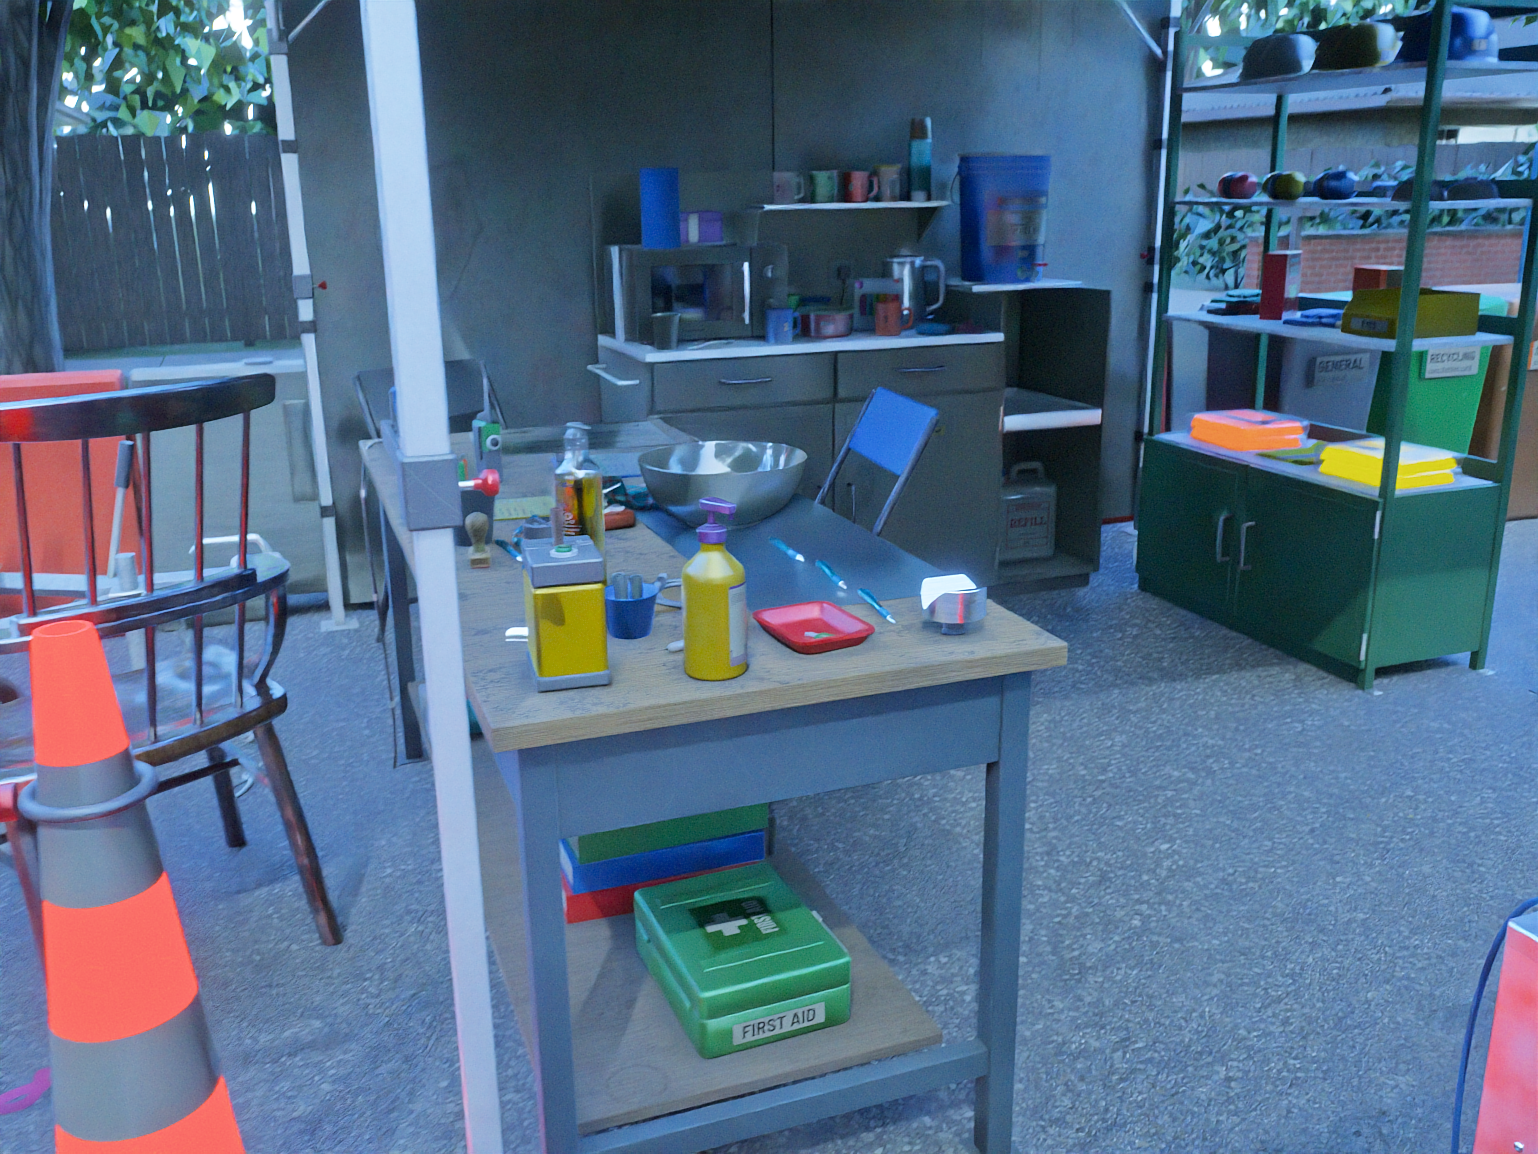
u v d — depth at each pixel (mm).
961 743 1669
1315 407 4686
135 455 4132
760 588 1875
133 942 1345
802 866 2268
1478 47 3268
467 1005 1385
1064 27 4571
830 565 1983
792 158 4350
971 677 1607
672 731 1523
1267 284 3923
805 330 4032
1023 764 1705
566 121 4069
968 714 1661
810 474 3961
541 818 1488
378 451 2899
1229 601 3985
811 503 2369
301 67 3784
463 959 1370
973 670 1605
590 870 2086
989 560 4258
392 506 2396
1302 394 4644
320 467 4029
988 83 4523
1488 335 3500
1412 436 4896
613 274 3961
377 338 4037
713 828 2150
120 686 2489
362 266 3973
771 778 1585
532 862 1498
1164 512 4229
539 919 1519
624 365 3925
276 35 3669
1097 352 4283
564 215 4135
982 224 4285
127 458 3166
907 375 3992
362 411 4077
